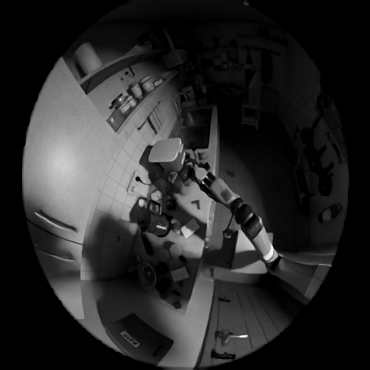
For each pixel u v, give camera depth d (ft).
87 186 0.684
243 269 2.434
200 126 3.537
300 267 0.313
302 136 2.447
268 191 4.078
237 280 2.851
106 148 0.884
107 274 1.308
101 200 1.534
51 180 0.274
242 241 2.954
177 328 0.701
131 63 1.392
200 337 0.492
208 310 1.307
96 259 1.169
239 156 5.635
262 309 0.809
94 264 1.080
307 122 2.132
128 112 1.546
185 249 1.889
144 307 1.049
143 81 1.754
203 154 2.648
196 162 2.817
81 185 0.614
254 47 2.383
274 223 3.293
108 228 1.640
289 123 4.248
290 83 2.427
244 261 2.569
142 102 1.639
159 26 1.456
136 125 2.297
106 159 0.902
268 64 2.793
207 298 1.852
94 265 1.071
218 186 1.176
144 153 2.726
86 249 1.011
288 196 3.395
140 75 1.974
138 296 1.318
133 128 2.219
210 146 2.908
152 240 2.212
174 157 1.734
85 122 0.565
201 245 1.827
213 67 5.156
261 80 4.298
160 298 1.418
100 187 1.517
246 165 5.211
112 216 1.779
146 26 1.105
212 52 4.079
